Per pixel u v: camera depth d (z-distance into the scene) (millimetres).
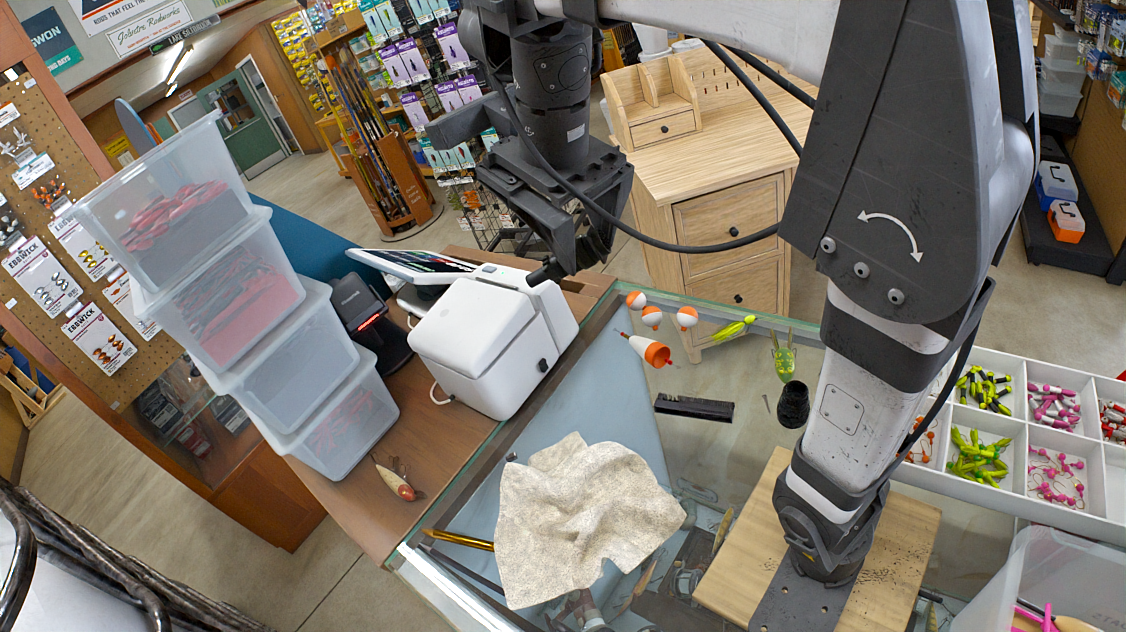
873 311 148
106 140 4613
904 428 203
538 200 371
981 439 395
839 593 333
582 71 298
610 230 427
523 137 326
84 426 2949
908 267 126
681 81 1507
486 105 383
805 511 293
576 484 481
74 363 929
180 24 3716
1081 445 323
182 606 687
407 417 696
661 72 1583
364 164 3419
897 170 113
